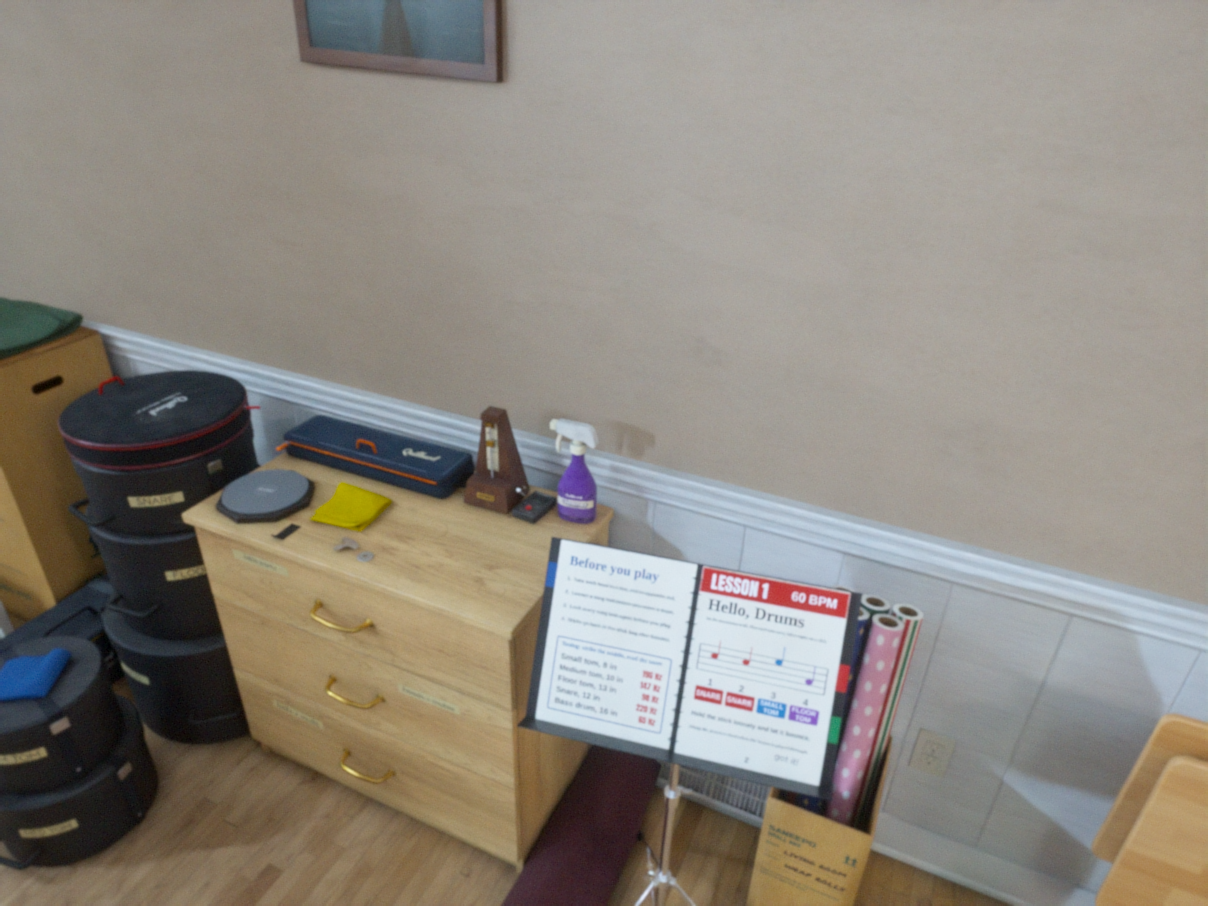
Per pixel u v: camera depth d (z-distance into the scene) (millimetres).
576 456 1641
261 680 1897
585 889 1739
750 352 1516
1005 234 1249
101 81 1905
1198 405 1242
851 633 1218
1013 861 1774
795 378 1501
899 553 1543
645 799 1930
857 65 1232
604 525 1733
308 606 1674
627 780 1950
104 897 1759
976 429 1402
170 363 2242
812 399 1505
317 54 1601
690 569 1268
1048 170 1188
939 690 1660
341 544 1603
